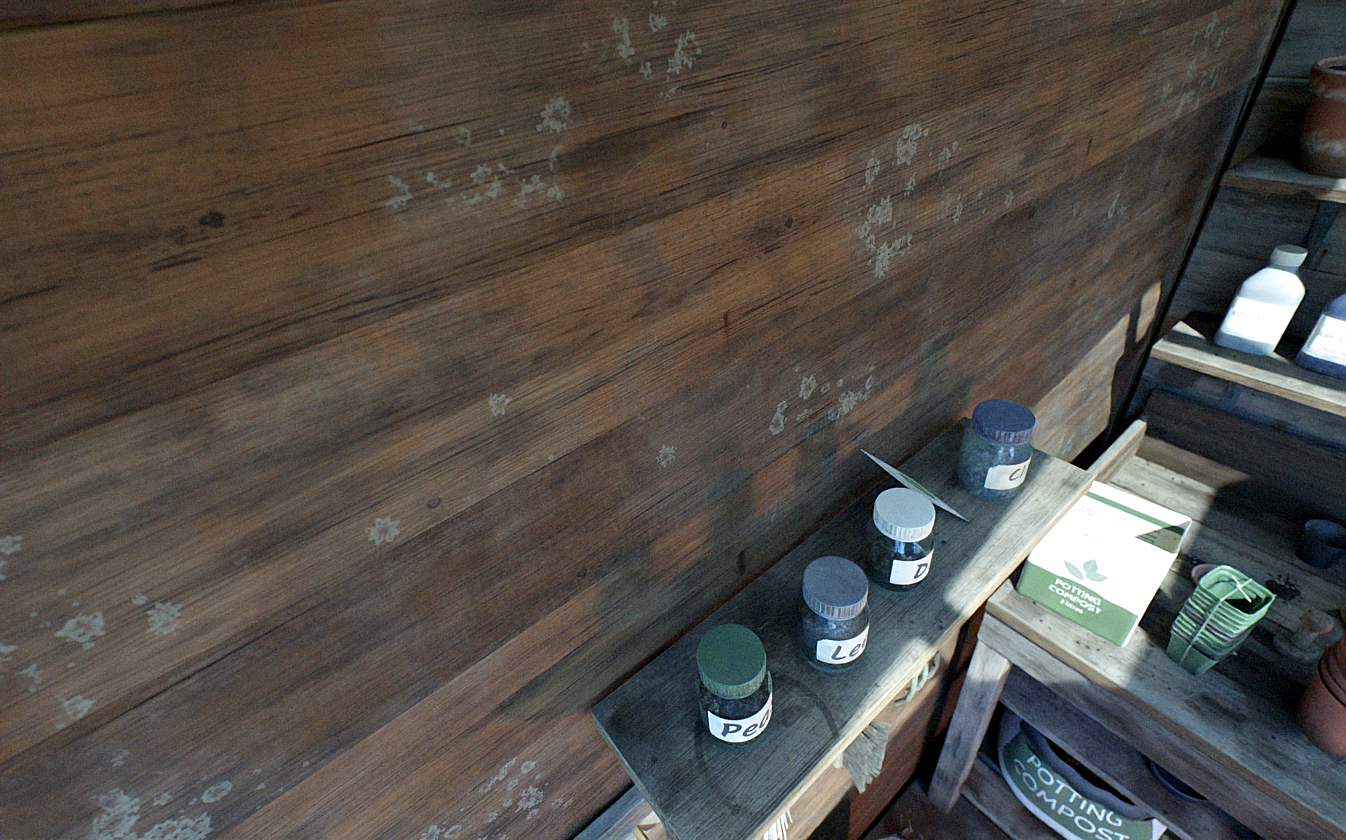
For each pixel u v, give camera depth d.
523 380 0.379
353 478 0.336
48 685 0.284
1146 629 1.083
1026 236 0.750
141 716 0.319
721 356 0.483
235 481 0.300
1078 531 1.019
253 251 0.264
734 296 0.467
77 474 0.261
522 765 0.547
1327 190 0.894
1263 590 0.926
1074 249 0.860
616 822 0.652
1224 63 0.936
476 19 0.283
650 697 0.562
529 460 0.406
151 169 0.235
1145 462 1.405
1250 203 1.114
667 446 0.492
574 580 0.484
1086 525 1.004
